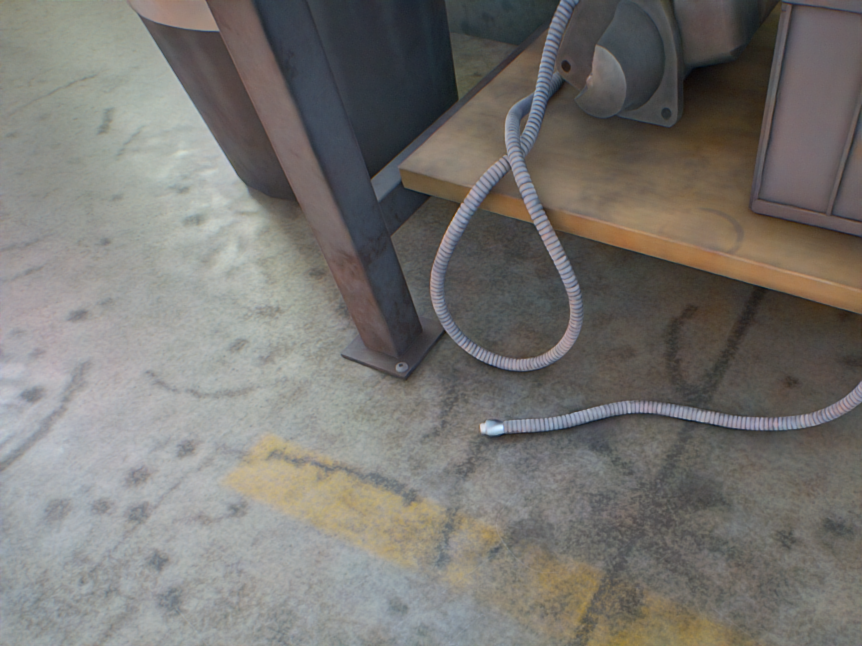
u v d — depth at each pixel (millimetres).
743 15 560
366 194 601
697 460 652
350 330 770
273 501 645
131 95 1089
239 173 915
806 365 714
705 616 564
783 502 622
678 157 612
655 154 616
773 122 495
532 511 627
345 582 595
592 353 735
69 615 588
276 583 597
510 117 589
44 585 605
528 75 705
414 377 726
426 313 780
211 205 914
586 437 672
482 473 653
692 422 678
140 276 837
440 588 588
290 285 817
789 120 490
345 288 670
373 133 844
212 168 963
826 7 423
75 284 834
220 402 717
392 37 780
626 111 633
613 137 635
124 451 686
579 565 595
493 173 583
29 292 829
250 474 664
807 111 480
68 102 1084
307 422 697
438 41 854
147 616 584
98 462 679
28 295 826
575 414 672
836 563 586
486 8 1104
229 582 599
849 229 534
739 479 638
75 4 1292
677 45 581
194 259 852
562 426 672
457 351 745
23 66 1159
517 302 785
